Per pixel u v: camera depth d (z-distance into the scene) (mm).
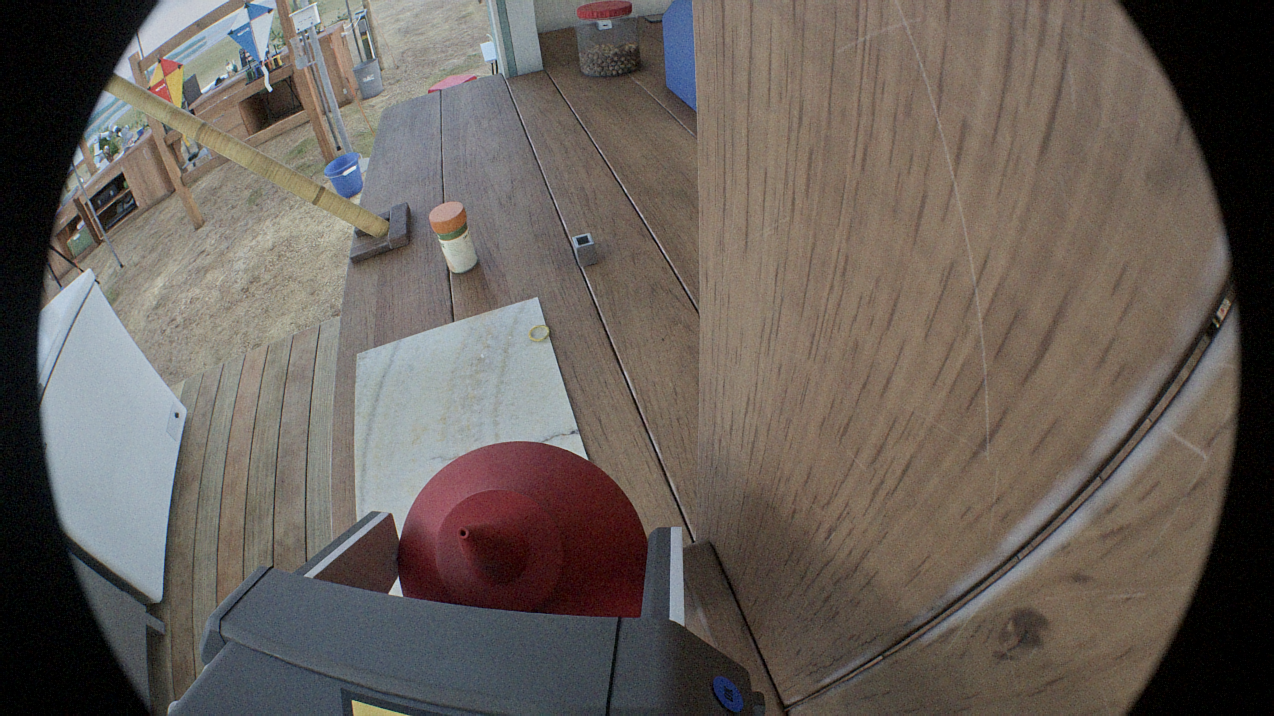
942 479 71
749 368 142
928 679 81
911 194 62
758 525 172
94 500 972
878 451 88
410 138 959
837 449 104
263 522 1450
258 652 70
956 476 67
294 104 4278
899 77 54
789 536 145
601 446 474
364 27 3940
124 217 3624
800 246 96
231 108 3491
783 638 176
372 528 144
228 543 1391
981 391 59
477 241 688
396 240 691
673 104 932
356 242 726
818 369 103
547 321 579
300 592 87
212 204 3229
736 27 87
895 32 51
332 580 119
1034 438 50
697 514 273
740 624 225
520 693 70
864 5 54
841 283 86
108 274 2955
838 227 82
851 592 111
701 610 232
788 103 82
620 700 69
